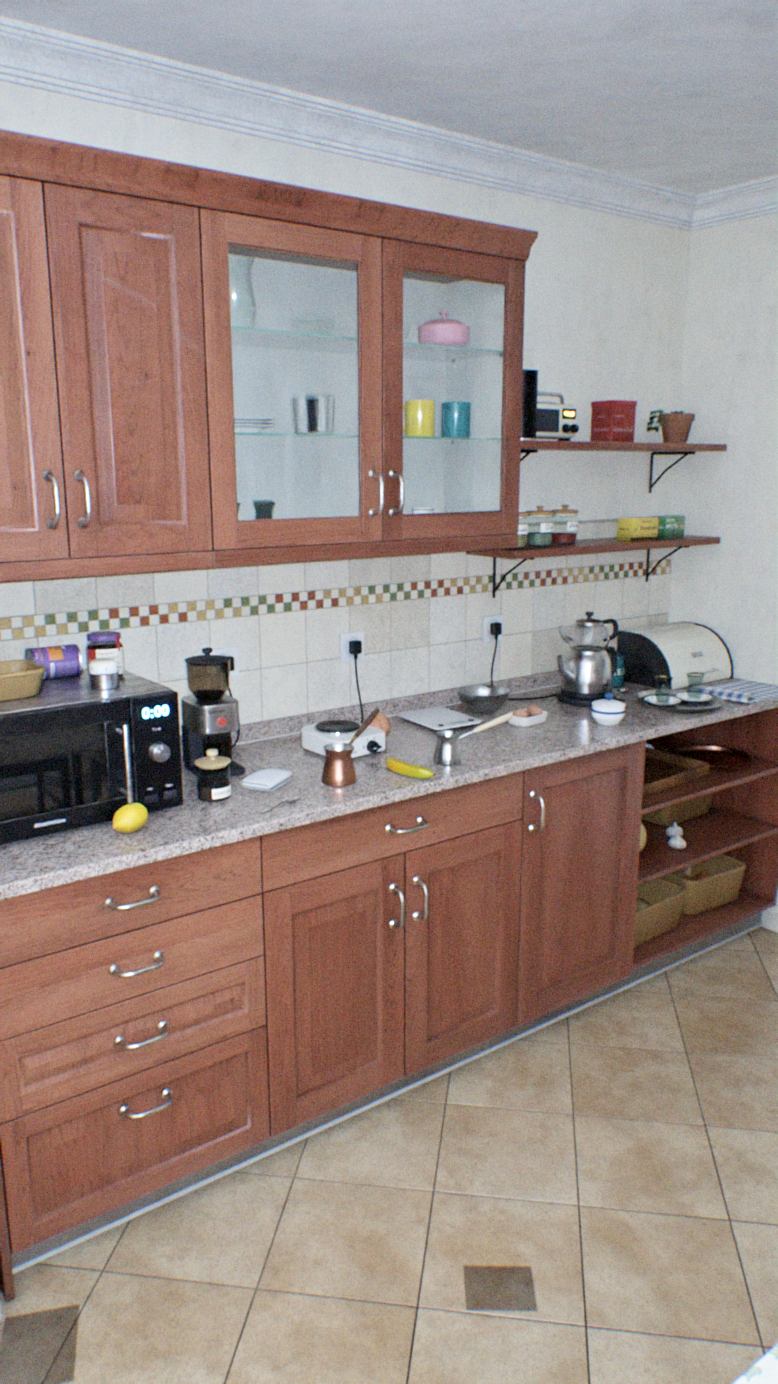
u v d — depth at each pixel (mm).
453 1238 2188
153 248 2071
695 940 3336
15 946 1897
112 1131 2099
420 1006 2582
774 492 3401
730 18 2051
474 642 3241
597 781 2857
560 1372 1864
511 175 2966
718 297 3469
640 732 2881
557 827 2781
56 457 2025
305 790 2364
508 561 3267
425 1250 2157
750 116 2627
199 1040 2189
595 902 2945
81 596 2434
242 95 2397
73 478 2053
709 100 2511
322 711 2917
